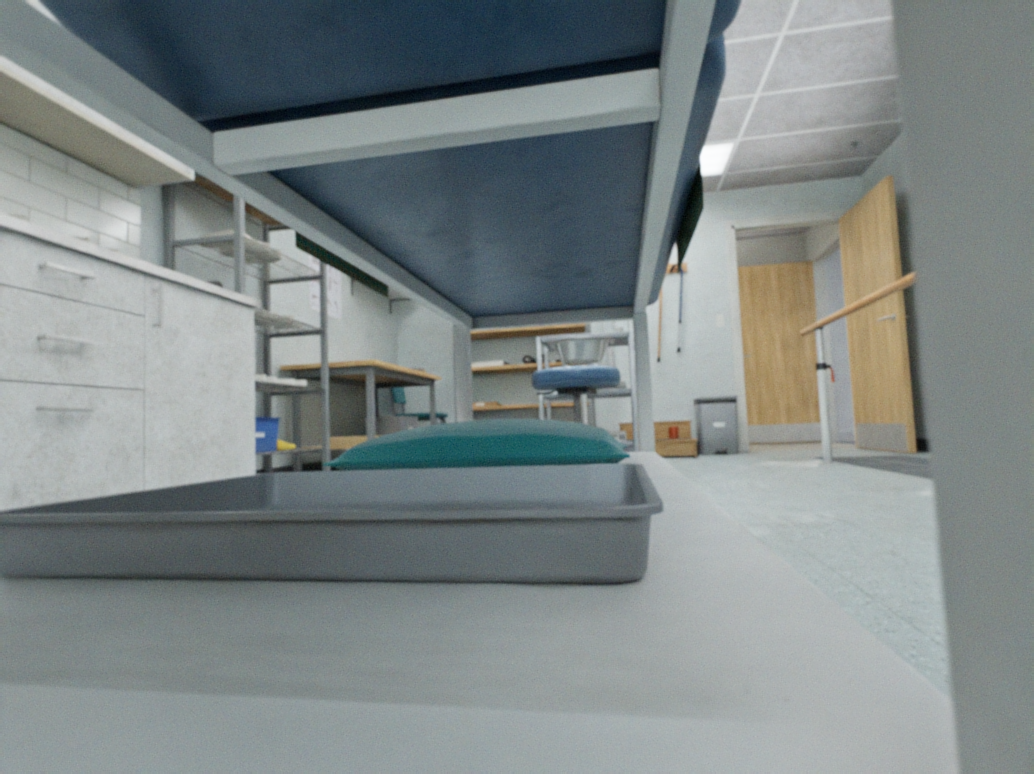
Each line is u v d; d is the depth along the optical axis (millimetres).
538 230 1032
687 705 166
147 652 224
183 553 333
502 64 577
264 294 3641
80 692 191
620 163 778
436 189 839
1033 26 67
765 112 4028
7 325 1521
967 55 80
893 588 995
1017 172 71
